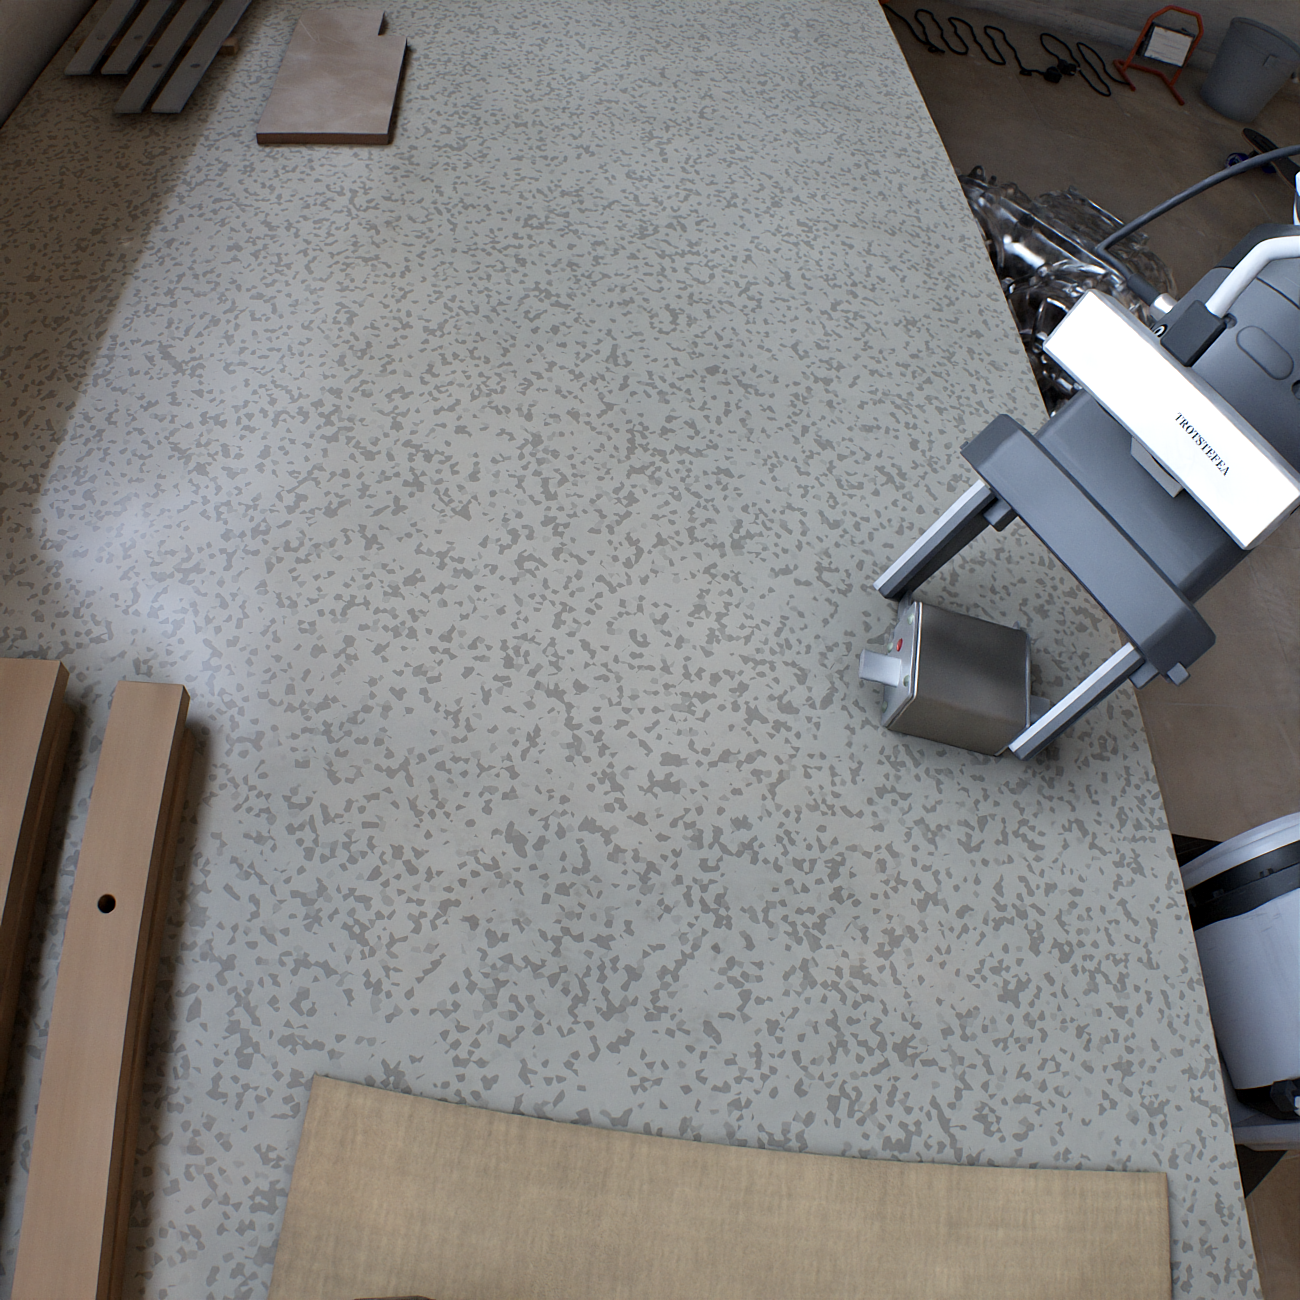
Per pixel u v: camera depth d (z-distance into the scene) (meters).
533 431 0.430
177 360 0.424
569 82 0.590
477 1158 0.277
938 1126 0.303
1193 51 2.660
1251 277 0.247
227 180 0.496
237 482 0.394
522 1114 0.289
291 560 0.378
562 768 0.351
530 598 0.386
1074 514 0.335
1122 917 0.351
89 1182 0.240
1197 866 0.586
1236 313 0.296
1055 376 1.439
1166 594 0.317
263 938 0.304
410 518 0.397
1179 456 0.264
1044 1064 0.318
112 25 0.556
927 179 0.592
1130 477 0.328
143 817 0.298
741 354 0.475
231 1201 0.261
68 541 0.367
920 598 0.414
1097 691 0.339
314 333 0.443
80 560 0.364
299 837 0.324
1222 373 0.296
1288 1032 0.479
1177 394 0.261
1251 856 0.530
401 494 0.402
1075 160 2.187
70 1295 0.223
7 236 0.454
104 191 0.481
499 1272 0.260
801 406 0.462
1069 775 0.380
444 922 0.317
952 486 0.451
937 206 0.576
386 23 0.607
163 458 0.395
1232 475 0.254
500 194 0.516
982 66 2.384
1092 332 0.275
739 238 0.525
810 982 0.324
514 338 0.458
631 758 0.357
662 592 0.396
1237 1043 0.512
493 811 0.339
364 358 0.439
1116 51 2.654
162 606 0.360
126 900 0.284
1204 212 2.187
